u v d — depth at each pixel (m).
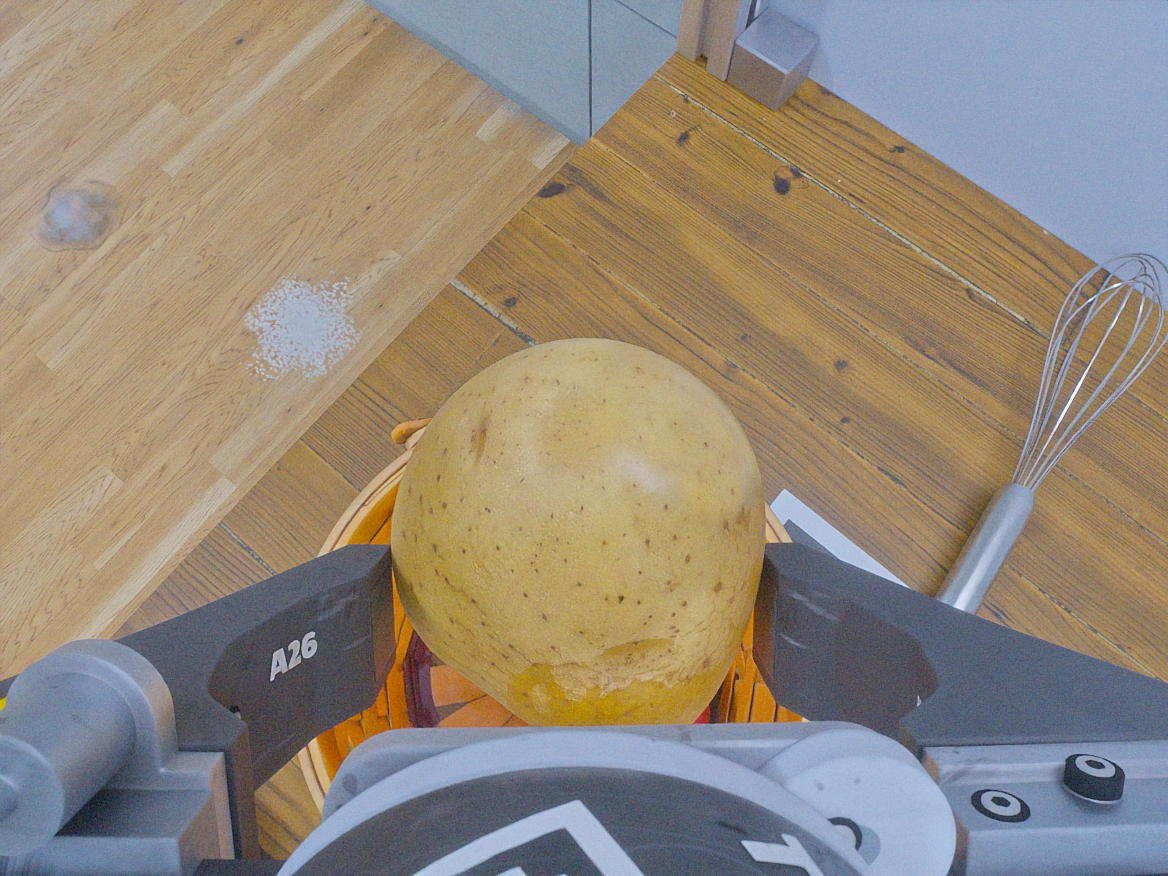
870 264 0.471
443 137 1.345
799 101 0.504
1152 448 0.436
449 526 0.137
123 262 1.287
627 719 0.143
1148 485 0.430
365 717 0.342
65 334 1.252
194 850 0.076
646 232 0.479
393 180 1.322
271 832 0.388
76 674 0.078
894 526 0.426
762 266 0.471
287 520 0.432
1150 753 0.083
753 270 0.470
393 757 0.064
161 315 1.259
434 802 0.052
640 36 0.909
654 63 0.931
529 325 0.463
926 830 0.061
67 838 0.073
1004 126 0.439
